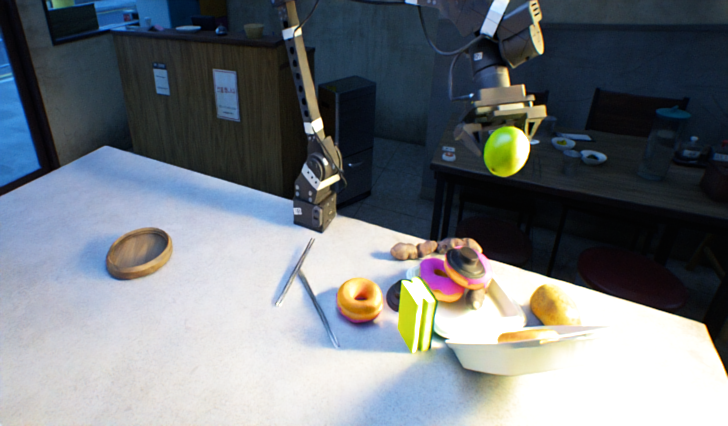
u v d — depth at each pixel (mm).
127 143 4202
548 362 612
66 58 3487
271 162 2930
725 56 2121
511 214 2898
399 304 873
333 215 1171
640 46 2251
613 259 1777
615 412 683
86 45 3630
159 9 3875
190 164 3361
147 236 1121
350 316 844
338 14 3971
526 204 2131
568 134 2122
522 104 692
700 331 814
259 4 4358
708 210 1529
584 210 2114
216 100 2979
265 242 1101
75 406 727
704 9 2099
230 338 838
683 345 788
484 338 794
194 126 3187
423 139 3984
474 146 709
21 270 1045
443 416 684
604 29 2294
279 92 2704
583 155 1897
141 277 1004
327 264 1016
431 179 3100
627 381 728
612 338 803
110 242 1129
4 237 1171
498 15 676
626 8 2227
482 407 694
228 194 1319
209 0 4289
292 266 1015
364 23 3876
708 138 2255
